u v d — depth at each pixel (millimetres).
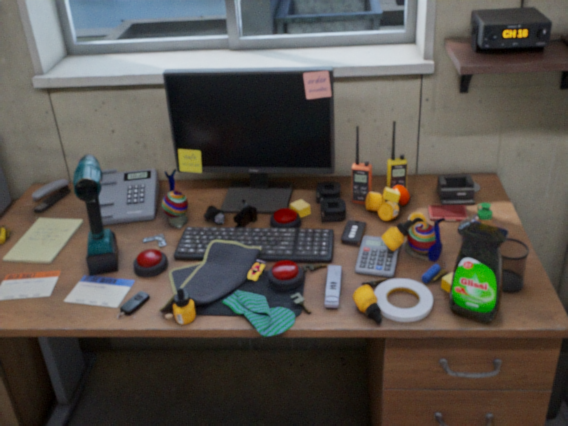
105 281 1584
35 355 2120
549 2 1699
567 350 1977
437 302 1434
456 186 1851
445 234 1672
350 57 1863
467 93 1840
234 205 1850
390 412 1520
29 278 1616
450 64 1802
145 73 1857
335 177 1992
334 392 2203
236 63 1884
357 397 2176
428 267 1551
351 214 1791
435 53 1790
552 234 2051
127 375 2339
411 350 1419
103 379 2329
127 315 1465
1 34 1858
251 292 1505
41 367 2162
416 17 1908
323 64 1822
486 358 1414
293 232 1686
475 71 1550
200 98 1745
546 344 1382
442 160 1951
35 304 1524
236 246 1623
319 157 1780
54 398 2257
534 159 1926
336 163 1982
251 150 1801
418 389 1478
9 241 1784
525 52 1606
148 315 1461
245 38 1983
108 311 1483
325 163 1786
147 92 1912
